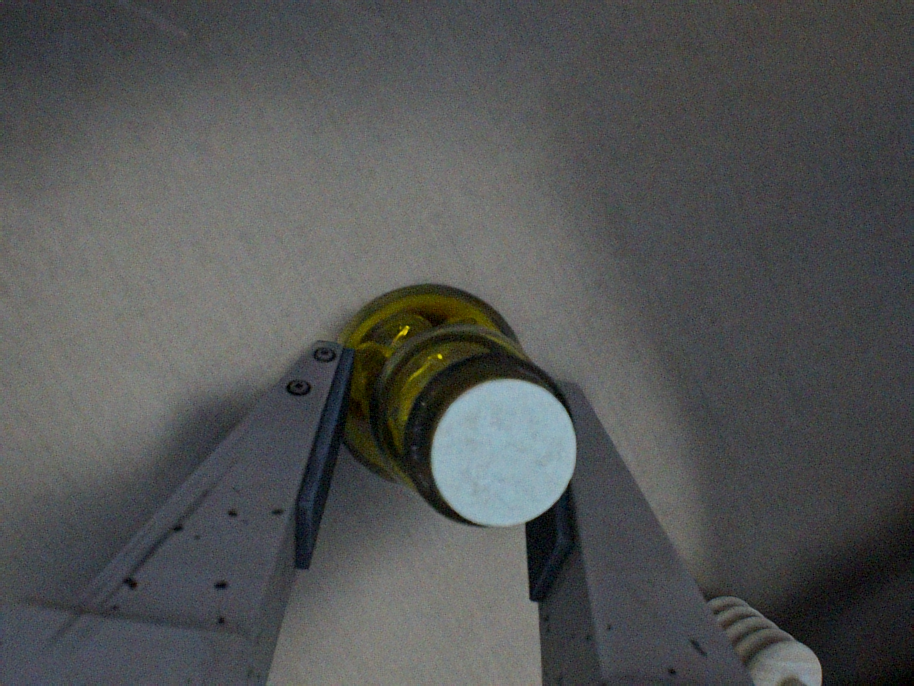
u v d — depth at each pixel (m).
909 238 0.160
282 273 0.129
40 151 0.117
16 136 0.116
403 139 0.131
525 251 0.139
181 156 0.123
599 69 0.138
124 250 0.122
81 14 0.117
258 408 0.082
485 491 0.066
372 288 0.133
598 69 0.138
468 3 0.131
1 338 0.119
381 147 0.130
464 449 0.065
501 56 0.134
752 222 0.150
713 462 0.154
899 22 0.153
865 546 0.166
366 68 0.128
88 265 0.121
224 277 0.127
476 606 0.145
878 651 0.171
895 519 0.167
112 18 0.118
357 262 0.132
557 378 0.143
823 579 0.164
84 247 0.121
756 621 0.145
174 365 0.126
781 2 0.146
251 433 0.078
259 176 0.126
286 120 0.126
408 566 0.140
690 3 0.141
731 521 0.157
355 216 0.131
